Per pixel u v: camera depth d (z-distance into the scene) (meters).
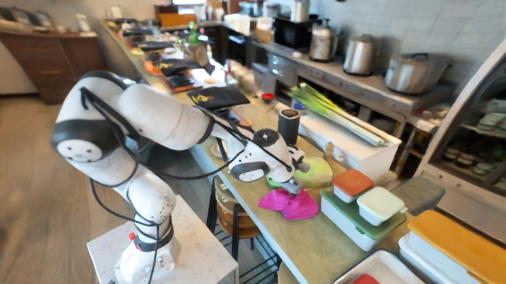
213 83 2.015
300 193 1.006
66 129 0.480
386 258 0.813
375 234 0.793
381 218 0.773
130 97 0.522
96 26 3.979
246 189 1.068
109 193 2.409
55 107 3.779
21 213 2.256
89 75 0.572
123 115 0.527
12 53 3.423
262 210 0.978
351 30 3.181
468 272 0.668
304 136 1.436
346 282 0.760
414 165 2.808
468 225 2.215
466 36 2.375
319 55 3.077
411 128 2.904
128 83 2.560
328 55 3.069
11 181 2.562
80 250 1.955
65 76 3.718
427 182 1.256
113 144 0.523
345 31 3.255
